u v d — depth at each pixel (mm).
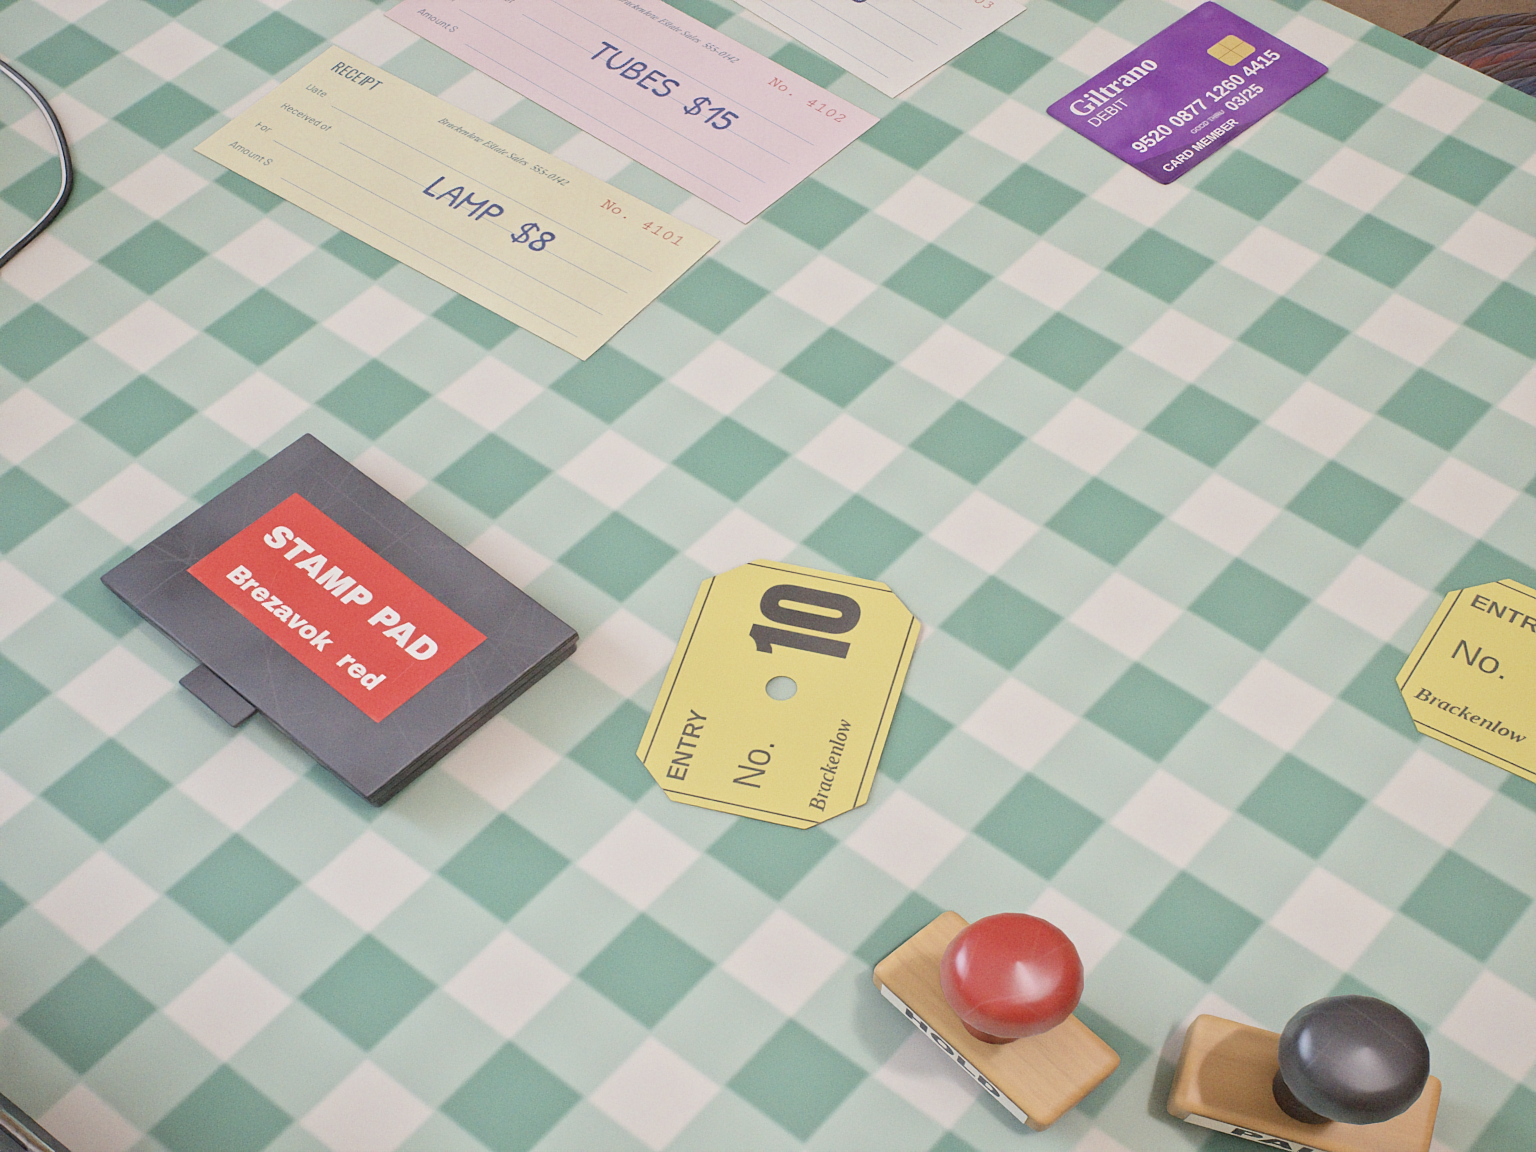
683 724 542
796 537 575
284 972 507
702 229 638
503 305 622
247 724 545
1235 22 684
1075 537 574
